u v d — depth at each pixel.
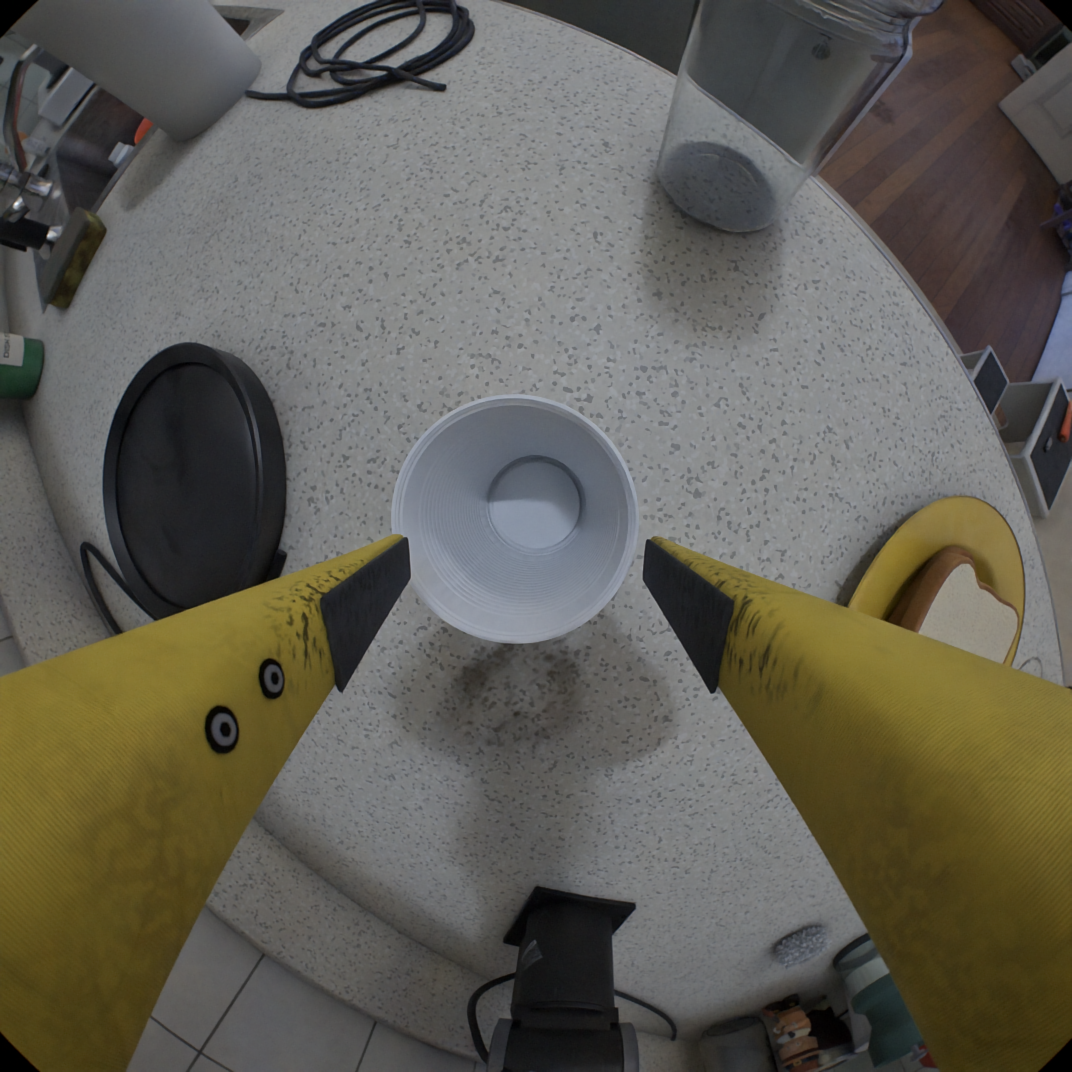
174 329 0.203
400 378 0.196
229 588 0.206
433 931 0.252
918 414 0.174
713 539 0.194
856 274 0.167
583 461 0.150
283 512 0.207
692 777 0.211
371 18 0.156
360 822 0.237
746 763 0.208
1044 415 0.549
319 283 0.192
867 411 0.177
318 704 0.051
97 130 0.228
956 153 0.738
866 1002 0.154
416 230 0.185
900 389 0.173
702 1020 0.261
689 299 0.179
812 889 0.220
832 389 0.178
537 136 0.171
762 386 0.182
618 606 0.202
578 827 0.222
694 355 0.183
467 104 0.170
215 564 0.202
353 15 0.151
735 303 0.177
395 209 0.184
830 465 0.184
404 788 0.228
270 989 0.145
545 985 0.161
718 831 0.216
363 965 0.203
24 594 0.174
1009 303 0.837
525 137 0.172
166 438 0.196
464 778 0.223
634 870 0.224
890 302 0.166
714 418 0.186
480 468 0.169
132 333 0.206
